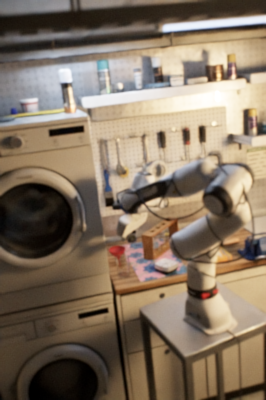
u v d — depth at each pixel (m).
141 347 2.091
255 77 2.178
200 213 2.613
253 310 1.670
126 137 2.347
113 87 2.199
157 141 2.396
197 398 2.266
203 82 2.174
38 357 1.936
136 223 1.783
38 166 1.708
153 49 2.272
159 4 0.943
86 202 1.797
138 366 2.119
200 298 1.594
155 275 2.050
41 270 1.834
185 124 2.406
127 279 2.043
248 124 2.471
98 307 1.969
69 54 1.983
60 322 1.943
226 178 1.284
